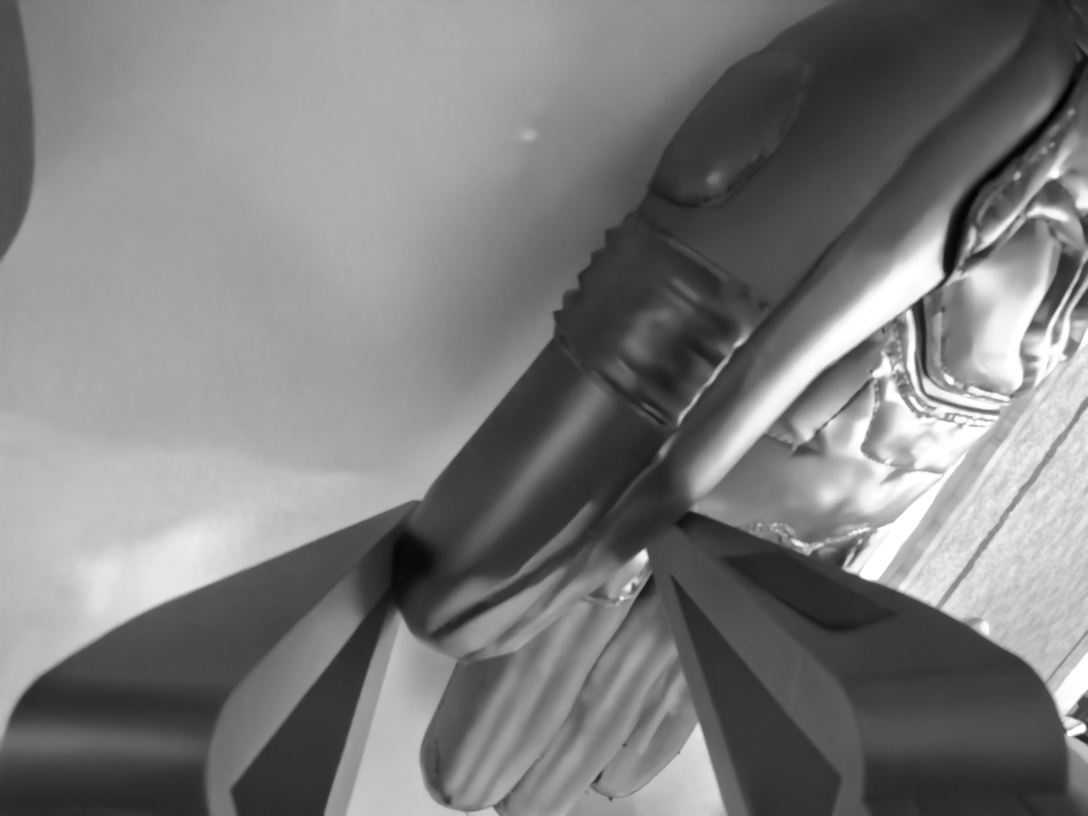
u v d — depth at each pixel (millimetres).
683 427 108
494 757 166
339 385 132
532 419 112
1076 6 119
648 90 135
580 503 108
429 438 148
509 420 116
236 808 98
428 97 116
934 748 67
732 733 106
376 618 121
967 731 67
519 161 129
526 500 111
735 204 107
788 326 107
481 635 114
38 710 68
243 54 101
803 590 92
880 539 203
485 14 114
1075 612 473
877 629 81
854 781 69
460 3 111
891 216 109
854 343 119
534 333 148
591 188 139
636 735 201
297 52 104
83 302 105
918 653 75
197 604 90
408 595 120
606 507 109
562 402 111
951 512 288
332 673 114
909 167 108
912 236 112
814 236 106
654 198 117
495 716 162
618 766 205
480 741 164
